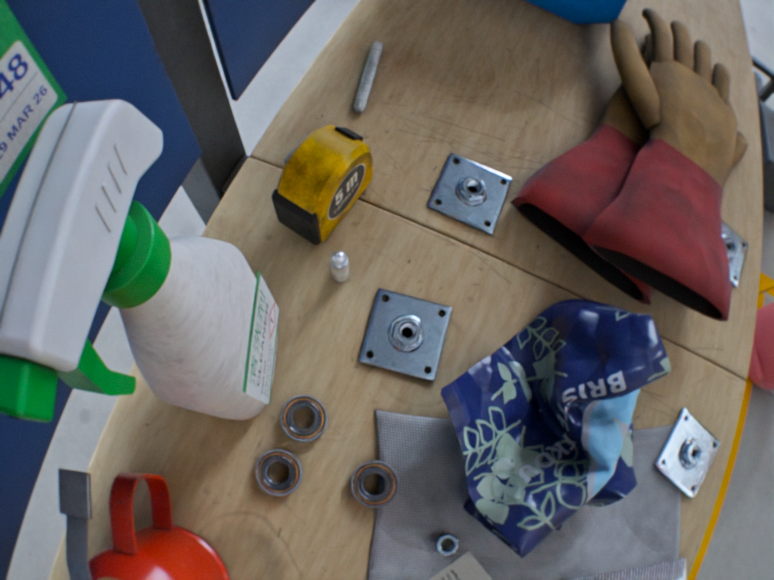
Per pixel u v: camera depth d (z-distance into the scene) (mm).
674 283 342
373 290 359
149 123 143
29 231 102
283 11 362
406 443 326
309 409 333
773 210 1360
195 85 312
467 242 372
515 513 273
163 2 235
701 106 372
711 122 367
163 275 160
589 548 306
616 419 291
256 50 356
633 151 380
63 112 116
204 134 356
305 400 330
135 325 180
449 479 320
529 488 284
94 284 120
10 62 115
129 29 215
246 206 375
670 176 347
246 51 342
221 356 216
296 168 313
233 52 326
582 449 293
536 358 343
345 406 335
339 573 301
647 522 311
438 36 434
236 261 236
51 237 102
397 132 398
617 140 384
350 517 313
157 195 320
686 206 337
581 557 304
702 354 352
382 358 341
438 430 329
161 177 315
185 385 210
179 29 263
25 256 100
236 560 300
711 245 333
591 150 377
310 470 321
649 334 280
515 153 397
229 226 370
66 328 106
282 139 394
